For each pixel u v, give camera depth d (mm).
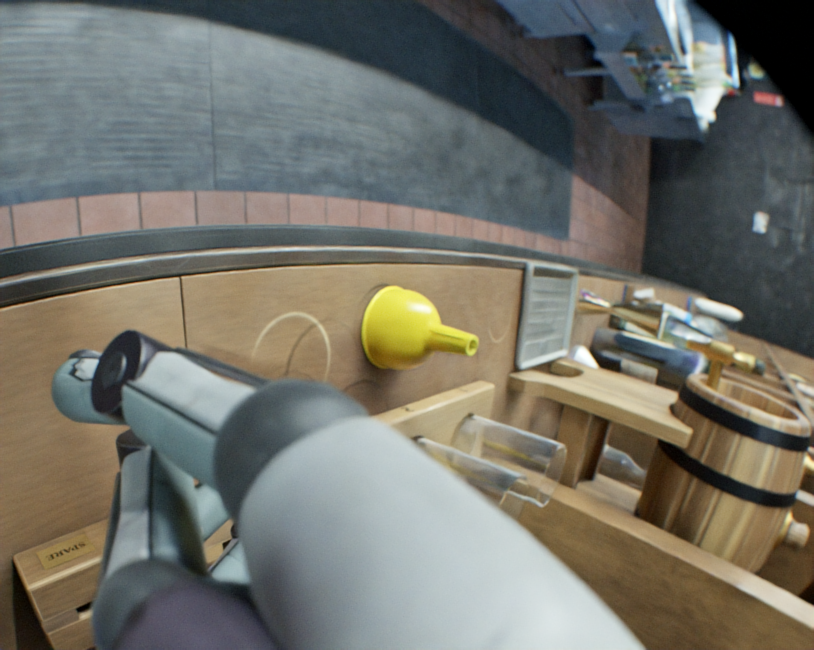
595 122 2212
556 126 1904
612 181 2690
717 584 300
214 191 1054
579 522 407
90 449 219
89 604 221
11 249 181
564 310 510
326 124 1141
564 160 2078
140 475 91
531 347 478
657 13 804
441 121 1394
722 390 373
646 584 361
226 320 237
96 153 838
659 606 354
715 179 2805
